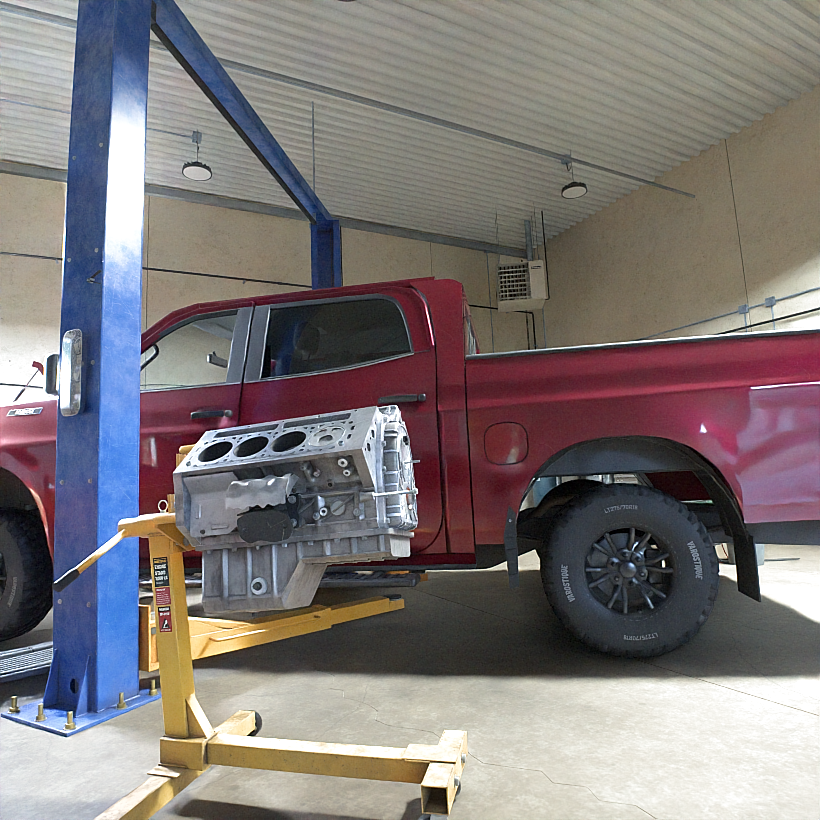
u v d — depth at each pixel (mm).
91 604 2308
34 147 6952
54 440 3312
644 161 7910
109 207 2522
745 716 1979
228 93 3910
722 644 2799
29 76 5676
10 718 2216
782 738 1798
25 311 7048
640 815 1444
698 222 7782
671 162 7957
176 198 8042
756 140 7047
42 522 3549
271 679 2624
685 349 2769
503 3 5104
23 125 6443
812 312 6453
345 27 5347
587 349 2869
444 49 5683
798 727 1864
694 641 2877
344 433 1505
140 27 2756
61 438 2495
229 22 5166
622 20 5380
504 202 9005
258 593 1515
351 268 9242
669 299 8193
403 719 2125
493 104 6551
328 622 3071
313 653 3005
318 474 1481
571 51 5737
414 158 7620
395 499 1496
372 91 6297
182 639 1697
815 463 2580
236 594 1539
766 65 6002
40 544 3415
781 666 2441
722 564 5018
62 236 7350
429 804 1365
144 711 2285
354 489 1484
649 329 8501
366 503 1472
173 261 7967
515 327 10658
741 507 2607
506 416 2843
